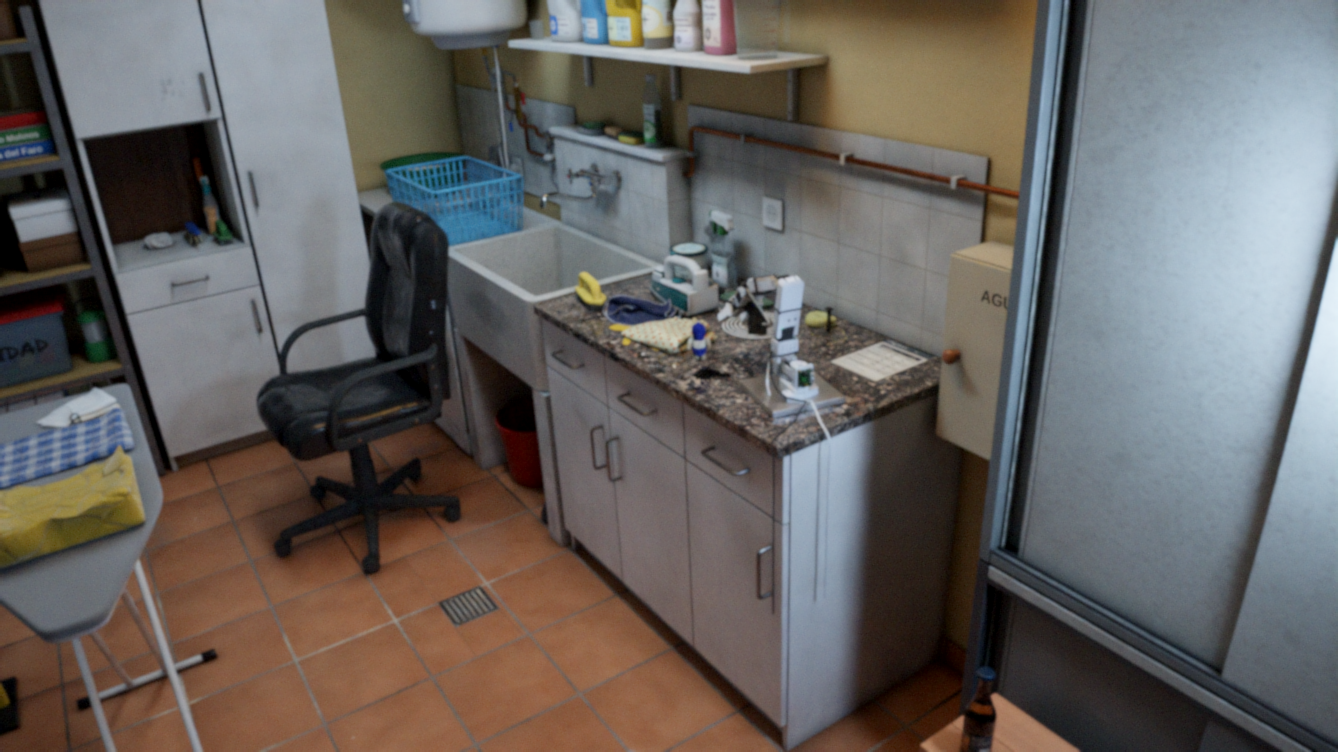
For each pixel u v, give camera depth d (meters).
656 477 2.415
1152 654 1.486
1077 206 1.413
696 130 2.776
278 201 3.593
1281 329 1.205
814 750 2.275
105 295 3.356
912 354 2.273
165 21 3.173
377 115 4.168
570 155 3.350
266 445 3.884
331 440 2.818
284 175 3.575
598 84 3.249
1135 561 1.496
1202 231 1.260
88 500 1.768
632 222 3.113
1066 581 1.628
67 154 3.142
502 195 3.452
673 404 2.236
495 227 3.490
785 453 1.904
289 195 3.610
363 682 2.563
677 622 2.548
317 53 3.497
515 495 3.438
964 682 1.890
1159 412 1.390
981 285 1.916
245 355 3.712
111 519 1.679
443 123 4.354
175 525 3.341
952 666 2.512
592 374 2.568
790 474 1.945
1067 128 1.416
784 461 1.919
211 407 3.699
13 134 3.091
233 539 3.243
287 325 3.770
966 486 2.303
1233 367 1.274
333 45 3.962
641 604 2.827
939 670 2.504
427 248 2.864
